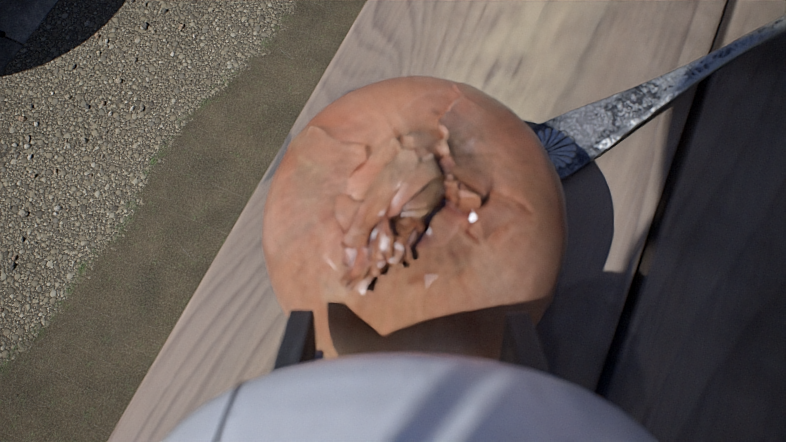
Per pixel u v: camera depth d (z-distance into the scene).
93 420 0.999
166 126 1.200
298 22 1.278
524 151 0.113
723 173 0.179
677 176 0.181
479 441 0.052
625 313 0.173
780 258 0.168
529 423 0.055
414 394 0.057
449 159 0.101
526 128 0.120
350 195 0.105
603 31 0.199
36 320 1.066
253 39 1.267
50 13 1.319
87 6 1.321
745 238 0.171
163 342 1.041
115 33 1.291
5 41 1.292
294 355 0.085
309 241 0.107
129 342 1.044
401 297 0.101
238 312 0.170
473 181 0.102
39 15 1.314
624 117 0.180
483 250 0.101
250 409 0.060
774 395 0.155
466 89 0.121
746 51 0.179
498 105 0.120
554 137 0.182
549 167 0.117
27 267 1.104
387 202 0.097
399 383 0.059
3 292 1.088
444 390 0.058
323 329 0.110
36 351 1.046
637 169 0.180
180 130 1.195
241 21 1.286
